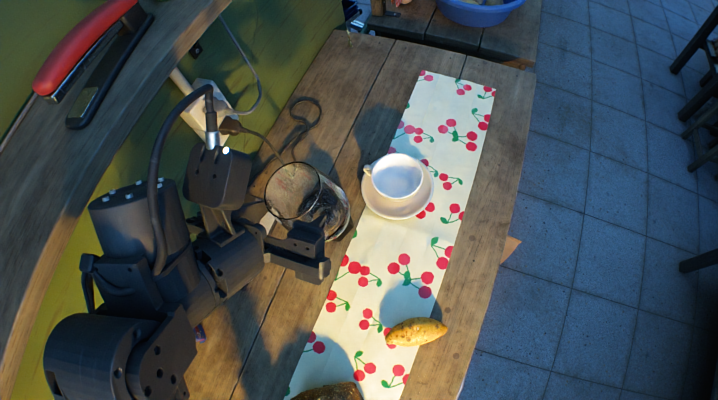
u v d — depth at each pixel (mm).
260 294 668
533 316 1359
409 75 849
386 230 691
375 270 663
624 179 1549
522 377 1263
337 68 885
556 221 1512
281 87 811
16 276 187
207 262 234
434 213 696
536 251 1469
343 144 790
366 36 926
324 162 772
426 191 701
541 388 1231
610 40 1951
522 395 1232
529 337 1326
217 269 237
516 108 779
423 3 1083
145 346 148
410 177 709
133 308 177
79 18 297
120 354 133
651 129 1646
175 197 199
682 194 1470
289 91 854
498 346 1329
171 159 544
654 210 1461
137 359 140
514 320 1364
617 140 1642
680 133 1615
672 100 1712
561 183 1583
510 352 1312
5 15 210
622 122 1684
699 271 1297
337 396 520
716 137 1480
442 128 775
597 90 1787
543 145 1676
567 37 1981
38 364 342
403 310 627
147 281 172
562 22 2045
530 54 948
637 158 1586
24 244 198
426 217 694
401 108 809
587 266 1408
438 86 824
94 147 224
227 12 540
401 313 625
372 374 584
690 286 1279
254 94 716
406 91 829
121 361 133
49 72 189
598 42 1948
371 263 669
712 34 1944
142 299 173
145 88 250
